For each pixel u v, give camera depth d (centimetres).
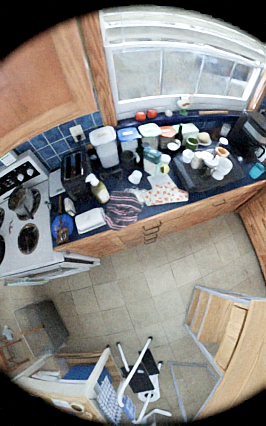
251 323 46.3
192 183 73.1
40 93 26.2
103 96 56.5
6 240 71.0
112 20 20.8
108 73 46.6
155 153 67.9
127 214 73.6
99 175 85.2
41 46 13.7
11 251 68.4
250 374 33.5
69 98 32.3
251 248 153.2
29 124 32.7
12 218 76.7
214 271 146.6
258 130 62.0
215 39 30.3
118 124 78.5
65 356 100.2
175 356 112.0
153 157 69.1
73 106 34.9
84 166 64.5
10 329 112.1
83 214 70.0
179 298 138.1
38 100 27.8
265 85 57.1
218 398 29.7
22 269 65.2
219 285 140.4
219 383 36.5
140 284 145.0
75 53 19.5
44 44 13.6
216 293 91.6
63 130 66.8
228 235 160.9
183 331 123.7
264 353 37.6
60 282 144.9
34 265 65.5
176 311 132.9
